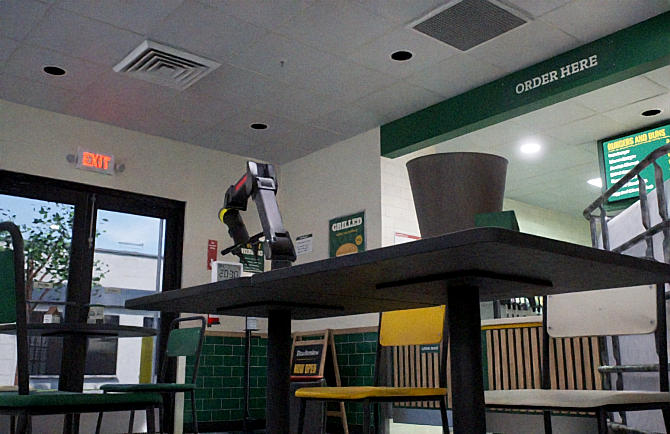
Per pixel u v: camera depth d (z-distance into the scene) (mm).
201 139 6612
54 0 4173
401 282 1612
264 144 6755
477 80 5296
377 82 5332
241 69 5099
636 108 5851
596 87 4723
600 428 1591
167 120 6122
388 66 5057
